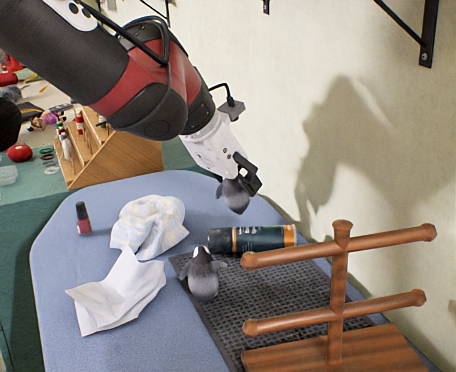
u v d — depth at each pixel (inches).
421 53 26.27
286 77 40.20
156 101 26.73
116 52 24.92
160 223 39.45
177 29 63.08
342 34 32.39
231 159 36.31
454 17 24.11
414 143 28.35
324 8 33.62
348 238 24.91
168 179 50.59
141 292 34.49
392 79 28.95
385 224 32.28
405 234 25.57
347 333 30.36
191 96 32.92
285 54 39.61
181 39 62.43
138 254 39.71
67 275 38.11
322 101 36.12
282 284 35.66
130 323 33.31
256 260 24.40
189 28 58.92
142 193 48.41
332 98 34.88
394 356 28.75
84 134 55.38
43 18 22.54
